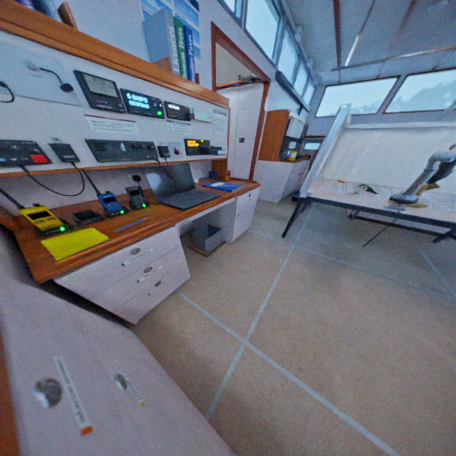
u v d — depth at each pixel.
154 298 0.808
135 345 0.579
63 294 0.504
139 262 0.601
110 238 0.513
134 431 0.221
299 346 0.742
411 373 0.665
